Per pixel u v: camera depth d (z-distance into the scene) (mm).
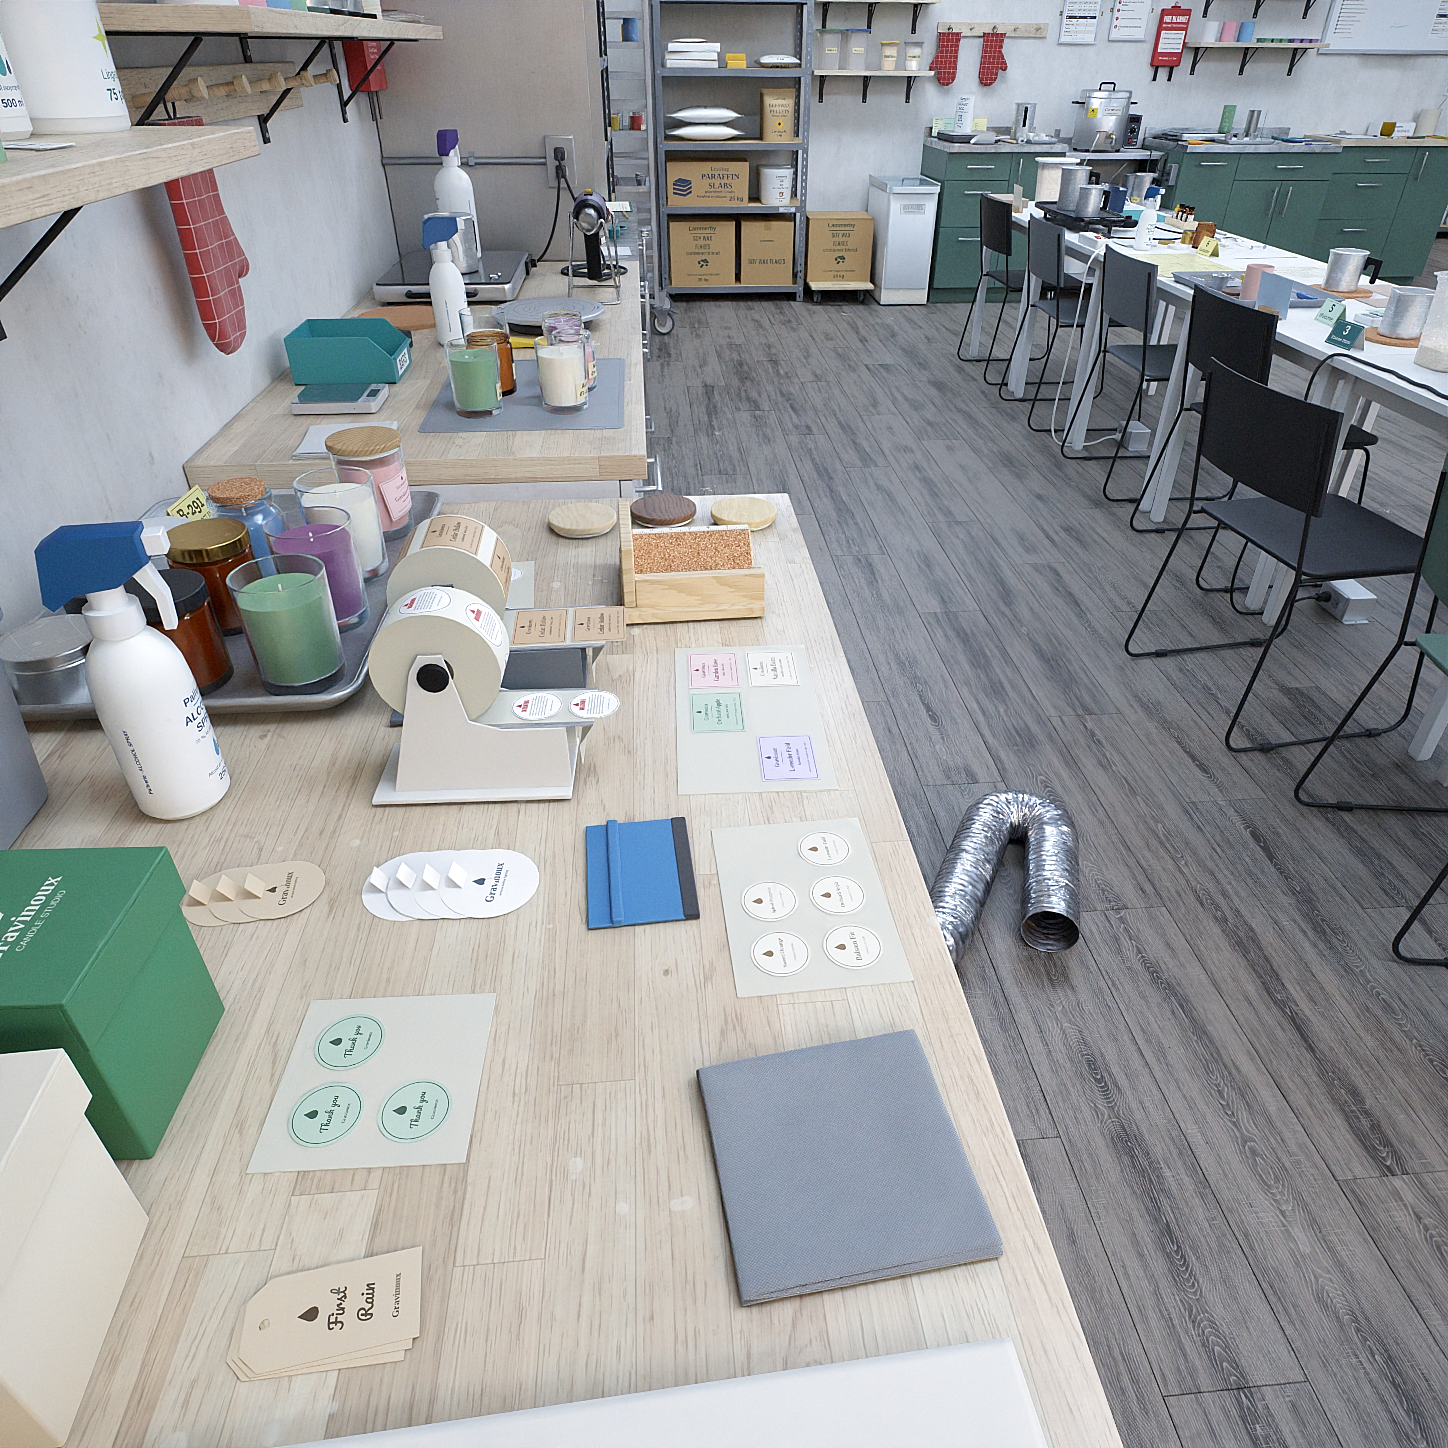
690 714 830
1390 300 2568
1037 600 2965
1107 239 3742
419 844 694
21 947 450
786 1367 420
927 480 3780
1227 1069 1600
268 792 741
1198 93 6395
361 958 607
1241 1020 1681
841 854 686
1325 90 6454
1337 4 6175
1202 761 2295
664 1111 521
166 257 1303
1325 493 1973
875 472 3847
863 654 2689
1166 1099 1553
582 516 1143
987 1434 393
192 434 1354
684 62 5696
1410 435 4271
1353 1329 1275
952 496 3646
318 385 1560
